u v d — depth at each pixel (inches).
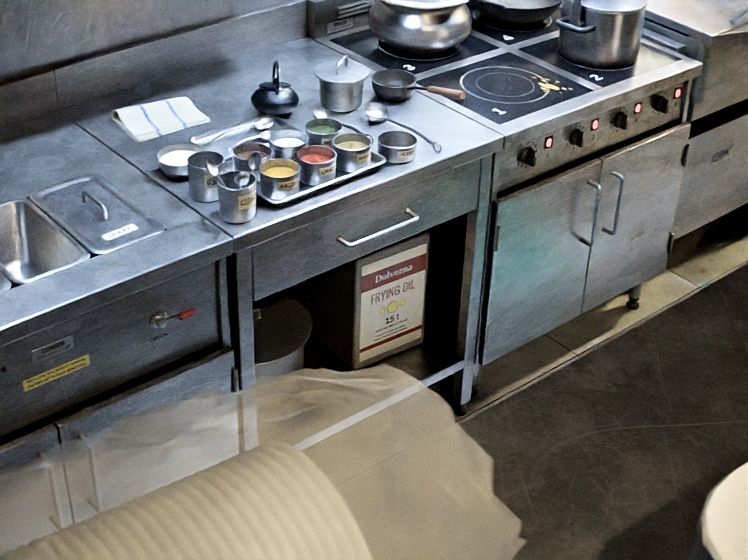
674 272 159.75
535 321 134.49
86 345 96.20
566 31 130.55
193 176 102.84
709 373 40.07
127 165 109.19
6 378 92.31
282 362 119.21
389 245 121.80
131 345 99.35
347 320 124.76
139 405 101.12
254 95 117.09
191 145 109.01
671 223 144.50
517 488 35.28
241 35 129.17
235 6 128.12
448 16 128.43
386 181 108.28
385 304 125.02
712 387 39.45
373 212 109.96
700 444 37.06
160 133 114.14
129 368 100.32
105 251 96.86
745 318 42.79
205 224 101.02
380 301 124.36
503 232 123.26
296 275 107.12
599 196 128.52
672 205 142.82
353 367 127.04
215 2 126.19
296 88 123.62
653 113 133.93
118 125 115.84
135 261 96.08
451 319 132.83
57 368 95.23
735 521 29.50
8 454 94.03
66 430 96.98
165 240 98.79
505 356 143.50
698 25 136.33
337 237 108.29
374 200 109.32
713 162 152.84
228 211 100.53
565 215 129.12
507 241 124.40
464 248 123.32
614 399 38.82
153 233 99.30
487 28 138.87
